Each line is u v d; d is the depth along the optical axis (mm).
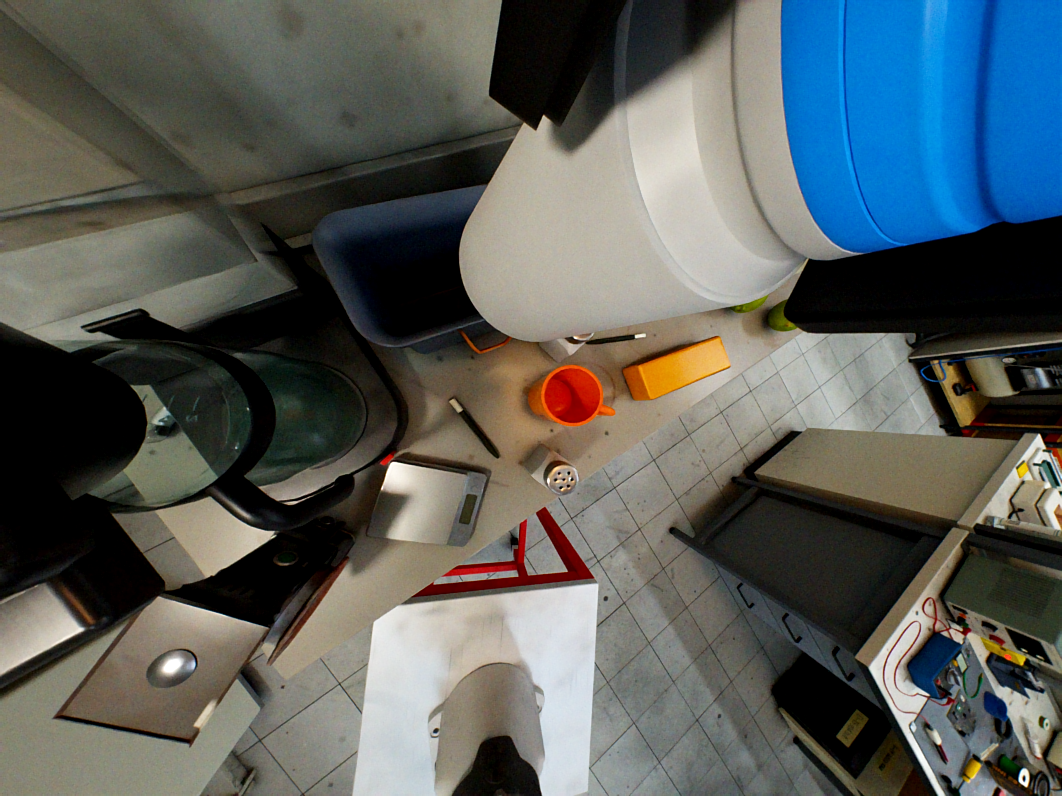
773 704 1555
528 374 383
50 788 558
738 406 1637
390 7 201
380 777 369
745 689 1512
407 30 216
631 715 1327
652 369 381
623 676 1330
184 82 187
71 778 582
